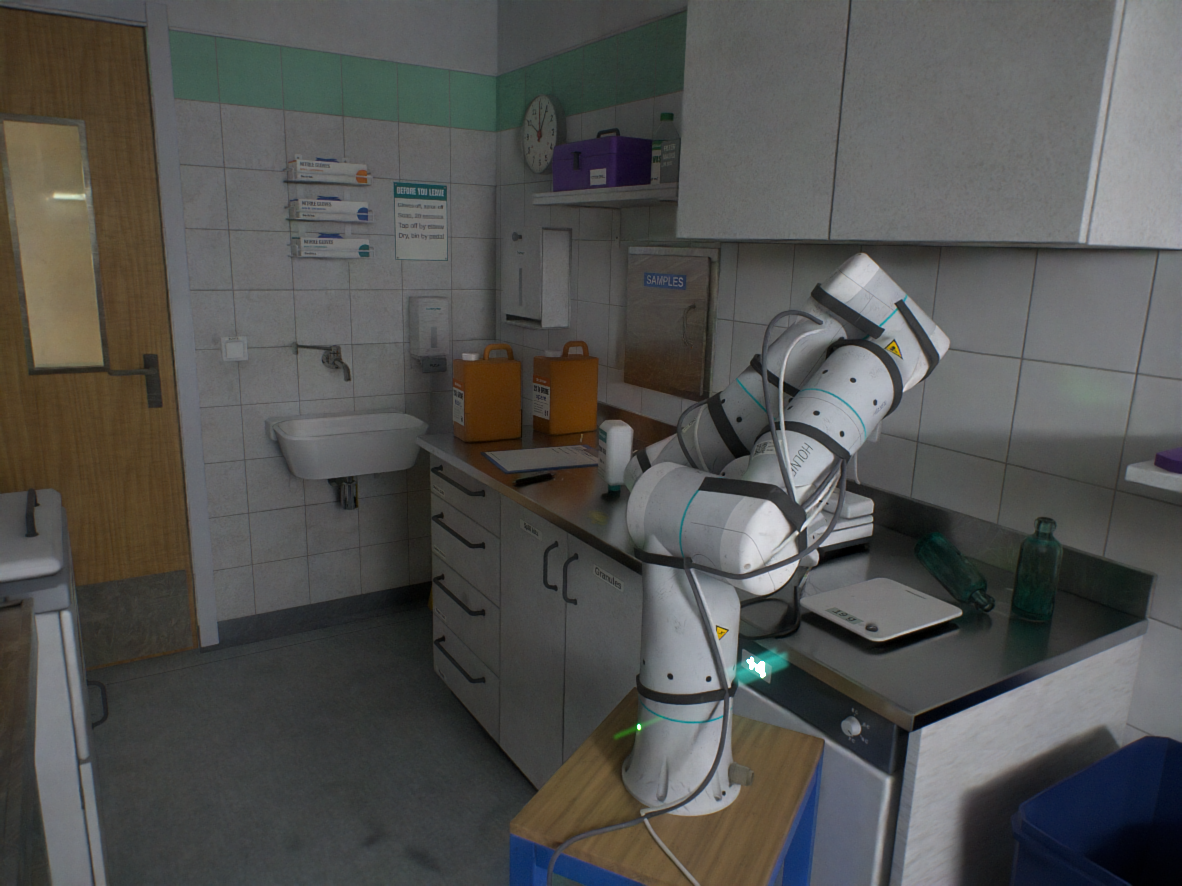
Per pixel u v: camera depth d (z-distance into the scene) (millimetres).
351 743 2541
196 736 2553
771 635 1300
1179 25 1151
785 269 2036
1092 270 1433
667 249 2400
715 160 1736
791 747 1209
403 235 3149
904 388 1130
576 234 2832
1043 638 1322
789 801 1090
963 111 1260
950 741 1164
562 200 2423
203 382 2893
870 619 1330
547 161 2881
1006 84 1200
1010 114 1200
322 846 2106
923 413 1746
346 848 2102
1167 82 1165
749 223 1670
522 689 2204
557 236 2823
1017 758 1277
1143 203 1198
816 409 1028
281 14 2789
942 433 1713
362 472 2884
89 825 1529
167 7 2619
